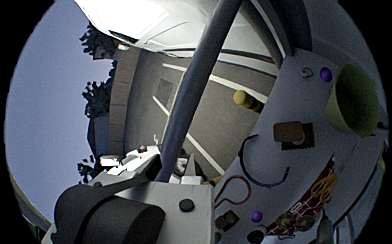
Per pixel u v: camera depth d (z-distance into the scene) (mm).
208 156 2341
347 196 89
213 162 2239
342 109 136
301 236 173
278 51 259
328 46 181
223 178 450
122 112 10842
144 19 773
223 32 148
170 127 223
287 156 275
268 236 267
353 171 93
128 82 9626
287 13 114
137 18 758
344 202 92
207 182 1388
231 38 763
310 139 223
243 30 556
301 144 243
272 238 253
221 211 444
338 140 151
